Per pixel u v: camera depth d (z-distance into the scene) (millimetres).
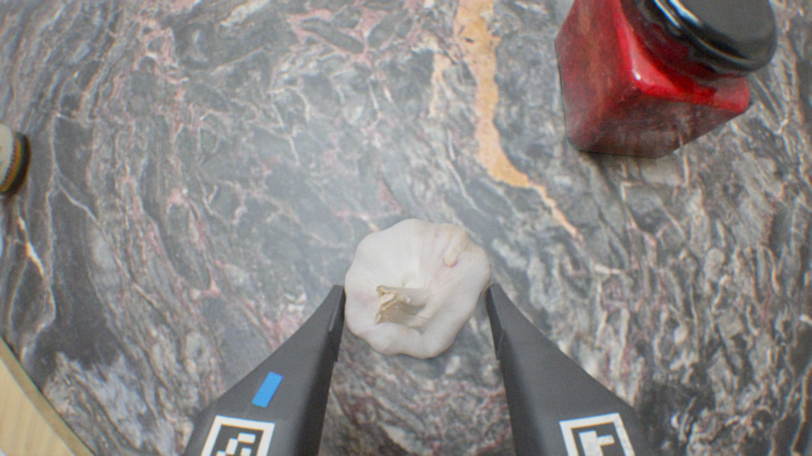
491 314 151
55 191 200
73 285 191
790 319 161
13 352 189
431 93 189
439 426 170
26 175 204
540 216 179
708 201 173
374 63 193
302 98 193
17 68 220
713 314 166
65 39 217
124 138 199
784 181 171
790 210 168
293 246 184
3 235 200
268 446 86
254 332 181
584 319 172
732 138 176
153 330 184
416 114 188
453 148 185
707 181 175
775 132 174
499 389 171
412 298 118
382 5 197
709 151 176
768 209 170
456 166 184
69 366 185
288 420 94
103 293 188
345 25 197
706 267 170
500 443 167
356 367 176
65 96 209
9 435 165
